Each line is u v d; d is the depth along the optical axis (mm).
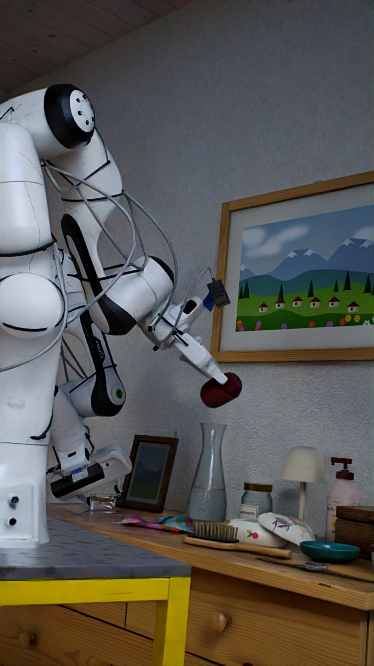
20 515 1140
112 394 1912
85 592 1011
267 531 1565
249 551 1450
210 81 2363
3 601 957
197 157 2354
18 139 1221
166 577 1079
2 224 1192
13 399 1162
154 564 1068
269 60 2196
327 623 1209
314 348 1914
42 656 1713
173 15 2544
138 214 2519
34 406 1175
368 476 1768
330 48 2041
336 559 1398
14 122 1273
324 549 1397
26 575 972
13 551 1076
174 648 1069
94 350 1922
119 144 2652
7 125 1223
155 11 2556
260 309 2060
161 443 2144
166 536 1590
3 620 1842
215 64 2359
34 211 1211
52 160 1392
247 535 1570
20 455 1159
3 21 2702
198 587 1414
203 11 2437
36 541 1126
